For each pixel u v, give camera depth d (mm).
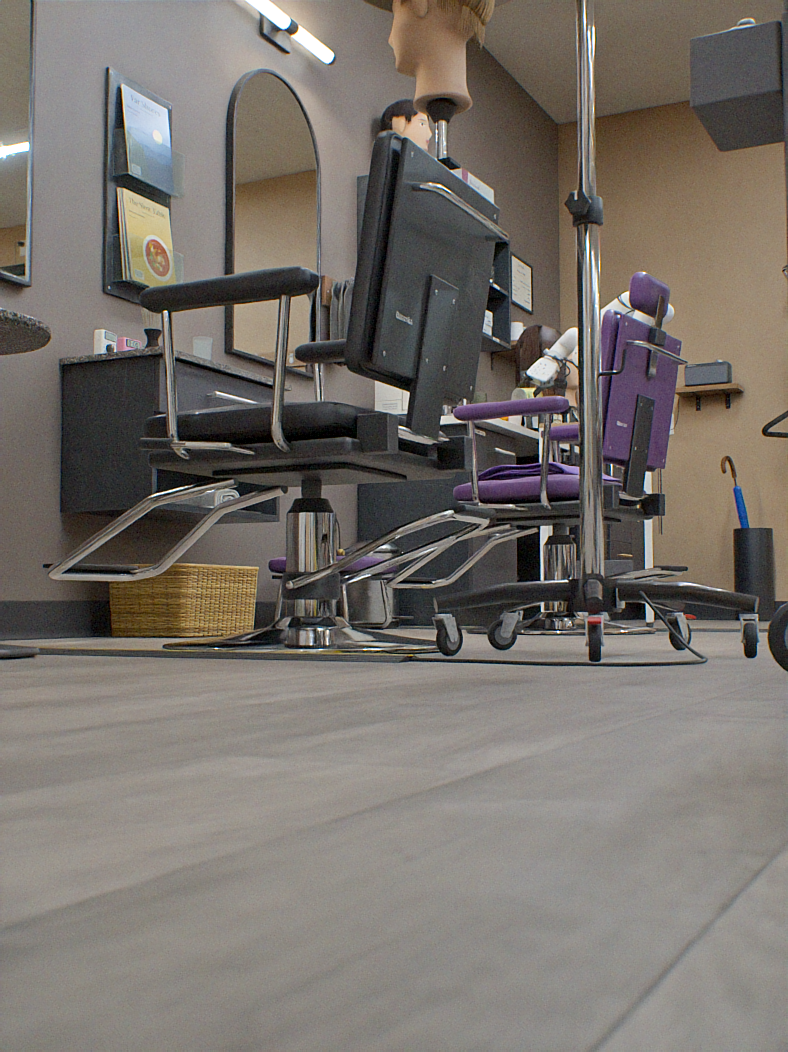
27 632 3175
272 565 4005
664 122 6892
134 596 3321
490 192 5597
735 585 6389
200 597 3318
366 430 2173
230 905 374
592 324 2176
